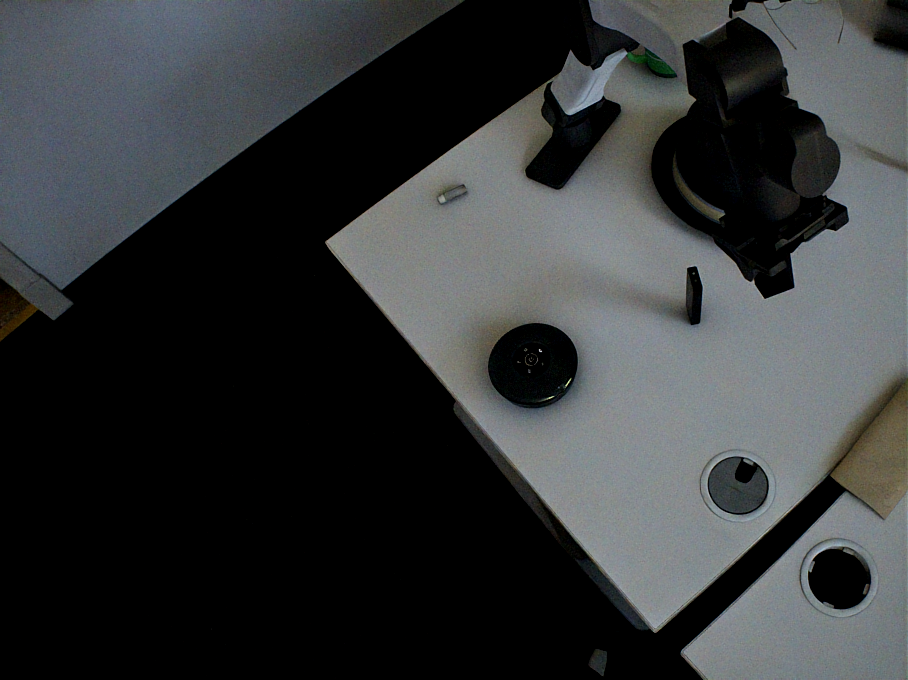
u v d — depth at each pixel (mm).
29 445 2128
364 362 1987
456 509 1748
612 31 830
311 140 2423
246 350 2093
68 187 2084
